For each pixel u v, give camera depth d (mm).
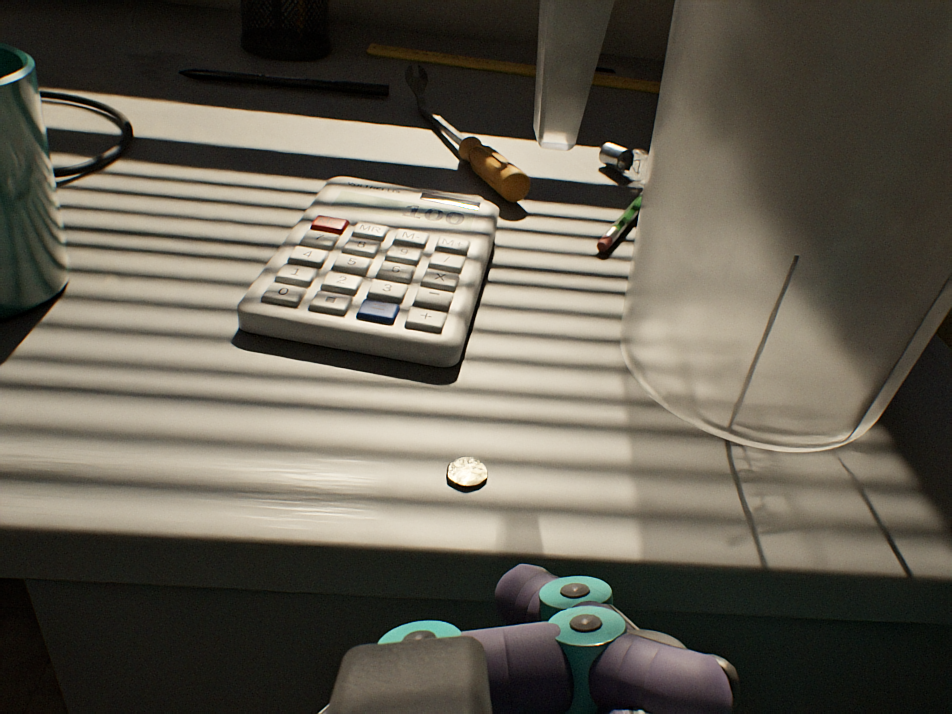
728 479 297
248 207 441
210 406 296
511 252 434
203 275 374
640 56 885
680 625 309
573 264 431
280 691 326
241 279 376
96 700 326
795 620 309
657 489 288
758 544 271
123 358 314
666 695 116
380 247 385
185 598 290
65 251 347
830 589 267
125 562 248
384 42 791
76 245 384
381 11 849
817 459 314
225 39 730
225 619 298
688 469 299
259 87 623
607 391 335
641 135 638
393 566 253
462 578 258
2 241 307
